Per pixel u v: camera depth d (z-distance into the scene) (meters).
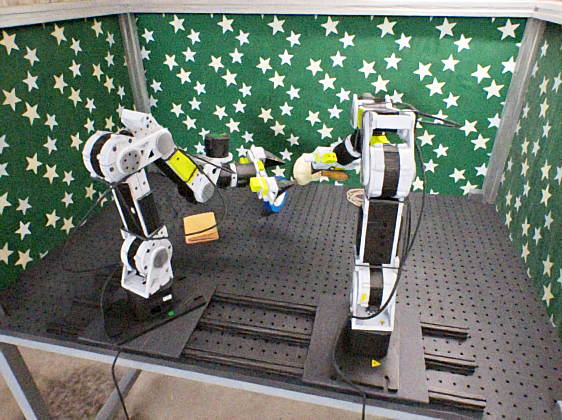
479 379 0.766
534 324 0.888
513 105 1.204
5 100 0.949
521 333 0.866
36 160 1.058
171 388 1.763
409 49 1.224
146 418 1.641
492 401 0.725
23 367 1.022
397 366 0.750
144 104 1.468
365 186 0.674
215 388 1.763
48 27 1.051
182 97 1.462
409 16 1.181
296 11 1.204
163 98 1.480
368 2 1.151
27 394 1.044
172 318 0.864
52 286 1.005
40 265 1.080
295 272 1.051
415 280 1.021
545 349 0.828
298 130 1.429
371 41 1.236
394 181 0.614
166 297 0.859
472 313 0.919
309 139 1.437
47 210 1.114
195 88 1.434
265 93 1.389
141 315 0.843
